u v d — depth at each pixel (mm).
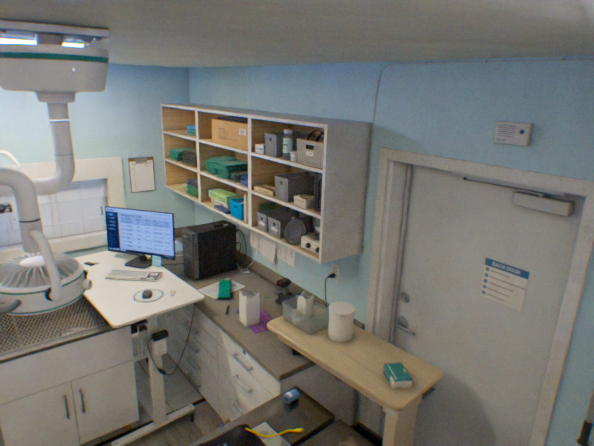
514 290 2040
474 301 2218
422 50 1529
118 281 3085
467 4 682
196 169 3523
